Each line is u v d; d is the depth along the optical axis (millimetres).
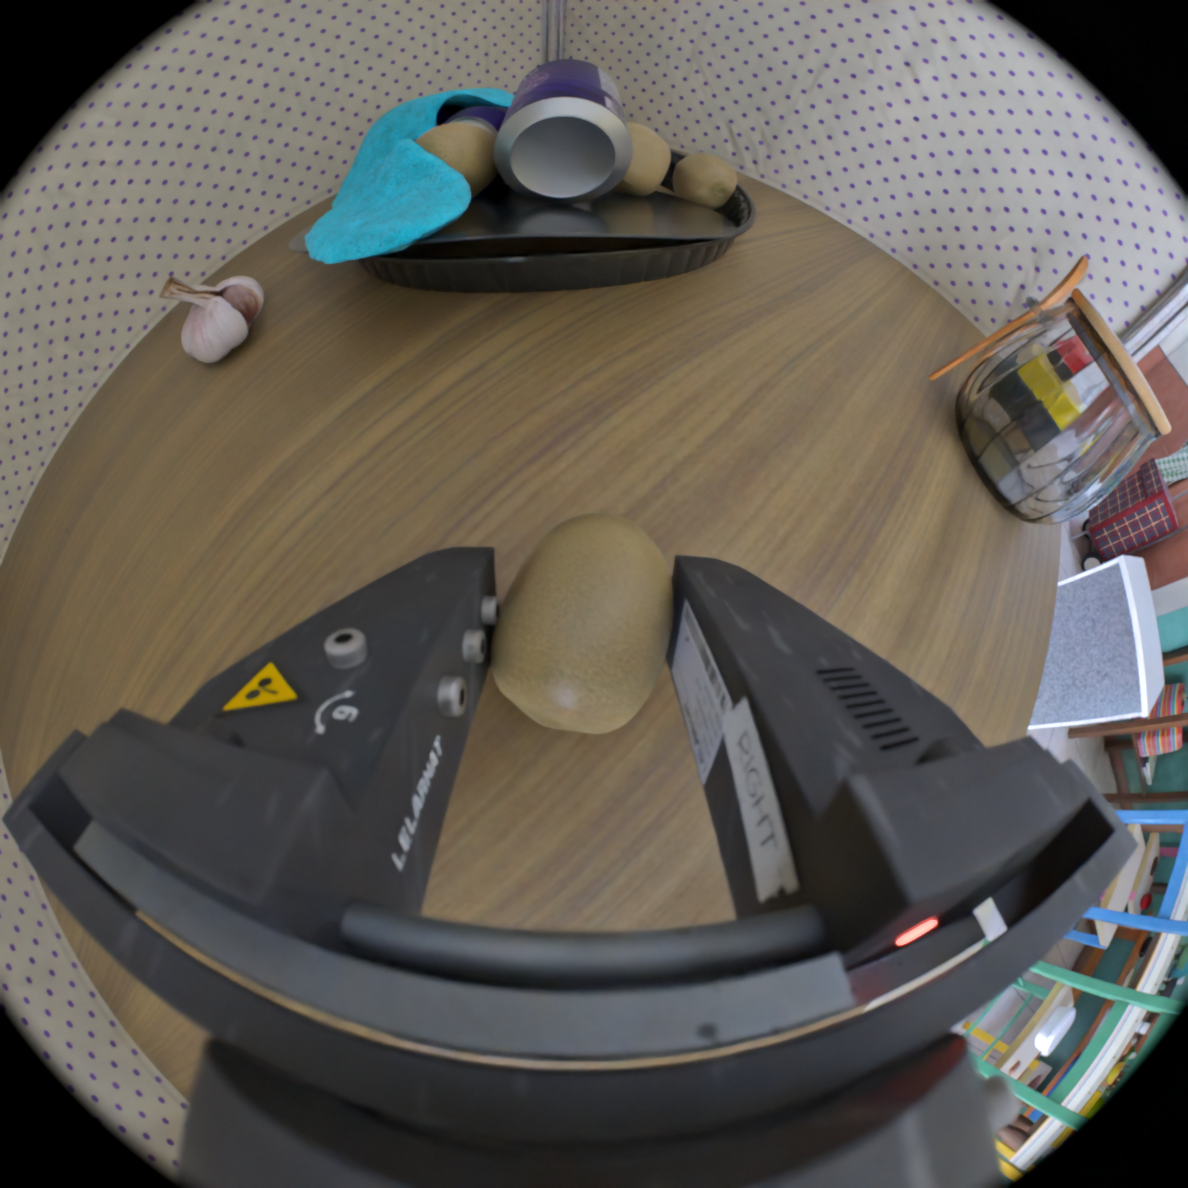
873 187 176
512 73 189
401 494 129
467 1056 78
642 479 134
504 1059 79
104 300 104
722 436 141
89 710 94
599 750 112
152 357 157
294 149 144
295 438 134
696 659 74
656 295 164
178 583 116
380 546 124
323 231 92
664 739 113
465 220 110
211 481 128
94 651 103
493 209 123
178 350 156
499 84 198
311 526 125
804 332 165
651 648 79
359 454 133
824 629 66
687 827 106
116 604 110
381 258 134
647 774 110
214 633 112
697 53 133
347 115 146
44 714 86
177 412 140
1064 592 592
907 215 177
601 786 109
